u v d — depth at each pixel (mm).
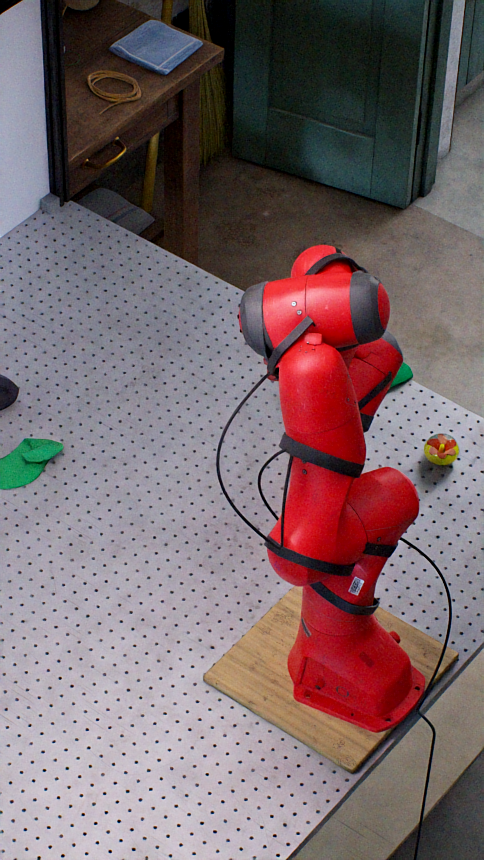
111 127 4347
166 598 3435
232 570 3484
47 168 4095
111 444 3682
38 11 3827
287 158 5385
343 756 3198
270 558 3040
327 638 3194
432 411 3758
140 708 3273
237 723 3256
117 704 3278
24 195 4073
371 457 3673
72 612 3409
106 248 4059
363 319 2943
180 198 4796
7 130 3925
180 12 5194
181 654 3352
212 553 3507
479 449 3693
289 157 5380
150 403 3757
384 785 3802
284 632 3370
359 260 5195
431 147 5270
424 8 4883
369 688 3209
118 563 3486
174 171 4753
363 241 5247
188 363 3833
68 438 3691
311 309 2953
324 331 2959
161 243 4964
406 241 5251
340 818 3748
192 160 4743
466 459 3674
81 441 3686
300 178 5422
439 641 3382
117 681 3312
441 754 3854
